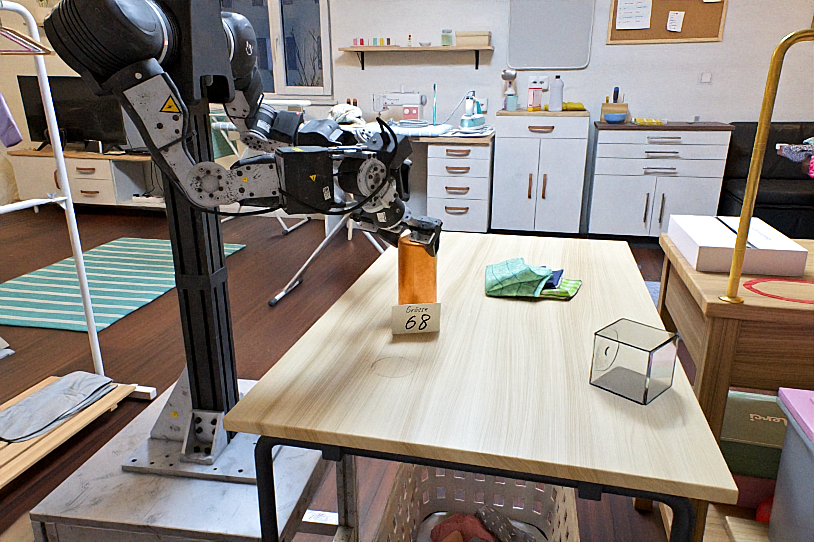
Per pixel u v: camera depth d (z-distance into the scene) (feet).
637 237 13.283
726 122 13.176
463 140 12.753
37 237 14.243
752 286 3.494
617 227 13.106
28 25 5.896
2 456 5.676
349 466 4.288
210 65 2.916
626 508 5.313
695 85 13.090
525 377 2.707
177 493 3.182
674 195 12.640
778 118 12.936
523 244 4.864
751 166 3.060
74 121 16.093
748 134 12.713
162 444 3.547
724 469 2.086
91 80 2.431
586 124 12.555
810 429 2.714
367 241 13.912
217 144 14.728
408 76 14.414
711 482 2.020
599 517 5.202
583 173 12.871
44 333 8.951
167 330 9.028
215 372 3.385
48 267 11.911
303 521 4.523
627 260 4.433
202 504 3.099
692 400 2.522
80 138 16.213
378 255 12.812
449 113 14.459
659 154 12.460
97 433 6.446
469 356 2.910
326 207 2.790
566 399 2.524
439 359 2.879
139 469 3.353
